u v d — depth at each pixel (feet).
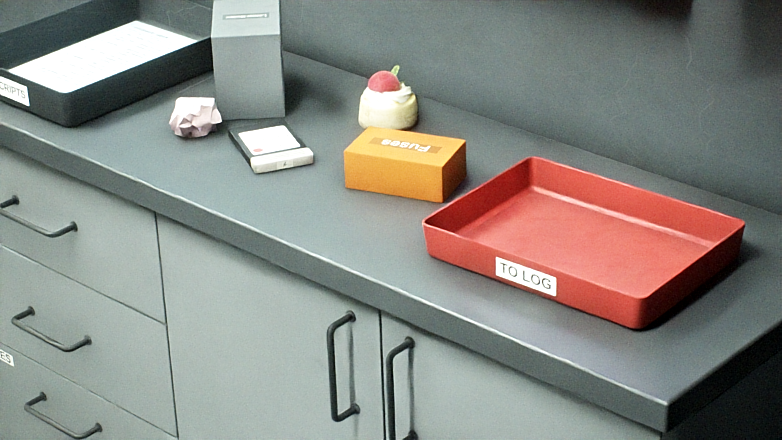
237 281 7.457
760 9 6.895
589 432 6.356
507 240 6.967
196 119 7.873
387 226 7.128
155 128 8.018
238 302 7.506
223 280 7.522
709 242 6.880
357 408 7.205
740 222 6.769
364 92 7.946
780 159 7.082
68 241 8.231
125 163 7.710
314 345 7.258
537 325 6.427
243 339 7.576
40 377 8.851
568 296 6.495
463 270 6.796
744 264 6.771
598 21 7.455
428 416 6.930
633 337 6.335
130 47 8.819
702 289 6.616
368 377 7.095
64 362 8.643
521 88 7.882
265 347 7.490
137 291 7.992
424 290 6.672
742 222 6.755
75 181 8.013
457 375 6.728
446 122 7.980
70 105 7.981
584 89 7.639
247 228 7.172
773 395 6.530
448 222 6.967
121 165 7.693
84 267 8.218
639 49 7.362
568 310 6.512
